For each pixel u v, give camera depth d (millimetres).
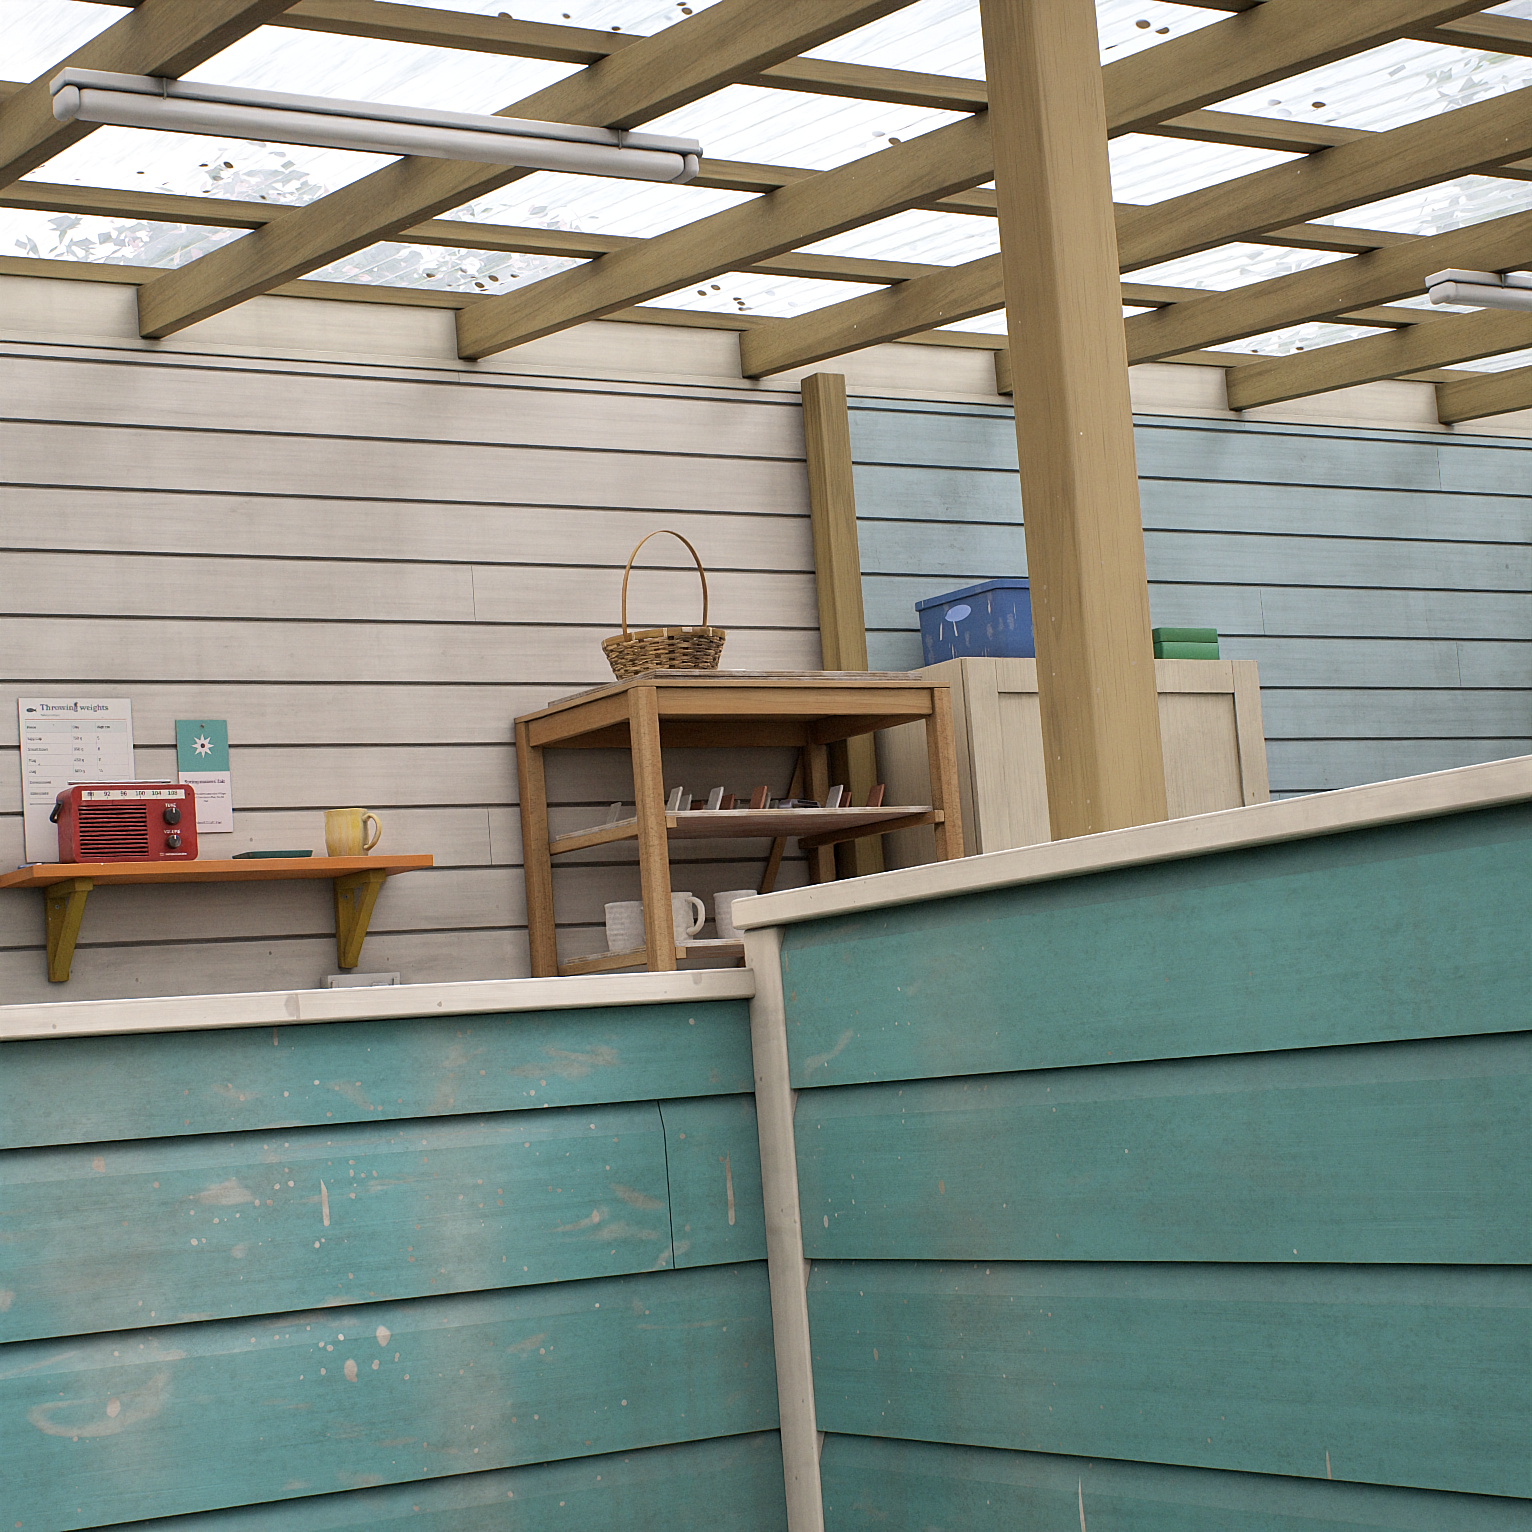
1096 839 1901
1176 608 7054
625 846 6226
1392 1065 1703
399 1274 2097
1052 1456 1974
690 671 5800
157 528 5794
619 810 6049
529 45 4249
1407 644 7412
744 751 6402
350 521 6003
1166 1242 1865
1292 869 1769
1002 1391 2008
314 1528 2042
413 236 5484
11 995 5534
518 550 6187
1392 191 4891
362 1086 2100
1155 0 4108
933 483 6744
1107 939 1912
